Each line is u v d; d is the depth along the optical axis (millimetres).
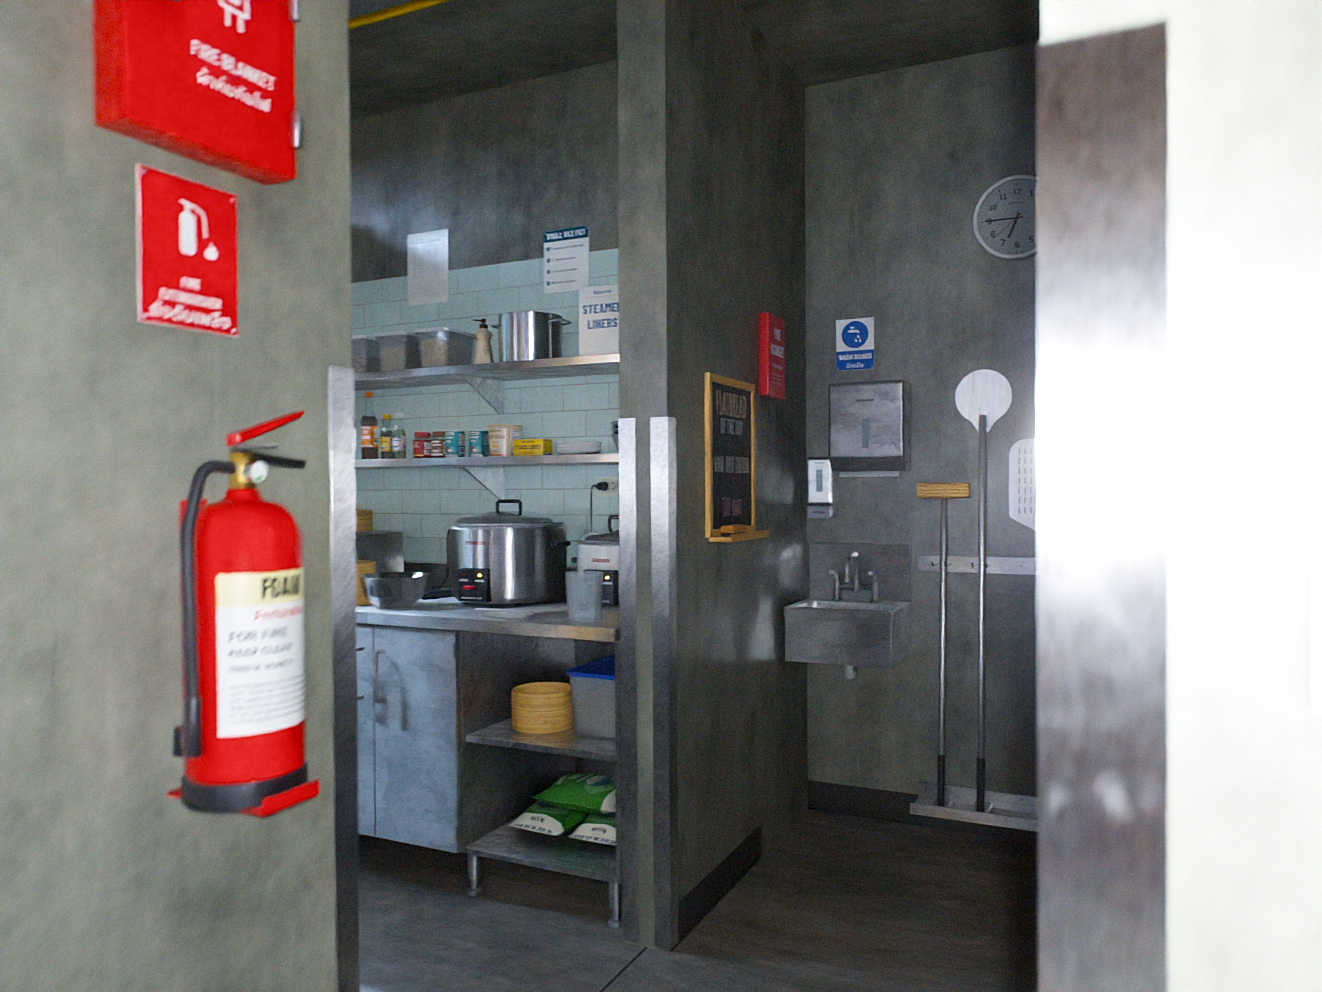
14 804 1076
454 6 3132
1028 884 3089
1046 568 424
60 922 1122
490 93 3778
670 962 2595
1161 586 404
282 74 1342
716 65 2953
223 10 1253
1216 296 395
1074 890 420
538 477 3705
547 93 3662
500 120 3759
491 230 3785
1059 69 418
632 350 2674
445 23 3246
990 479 3498
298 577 1236
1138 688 408
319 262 1486
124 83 1133
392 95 3836
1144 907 408
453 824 2982
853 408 3585
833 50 3465
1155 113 402
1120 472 410
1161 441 403
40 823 1101
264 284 1390
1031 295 3428
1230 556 394
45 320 1107
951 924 2810
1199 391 398
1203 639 399
